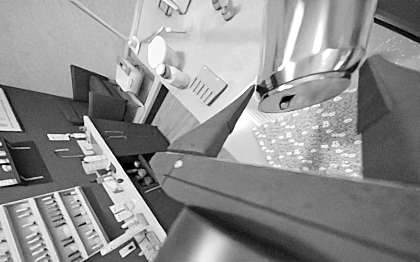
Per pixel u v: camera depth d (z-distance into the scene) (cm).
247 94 10.2
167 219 93.2
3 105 116.6
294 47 7.7
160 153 8.4
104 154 108.4
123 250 97.3
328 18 6.8
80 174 116.5
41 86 145.2
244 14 28.1
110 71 162.8
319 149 27.5
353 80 21.9
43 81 141.7
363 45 6.8
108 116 149.9
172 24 40.0
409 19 15.9
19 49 112.8
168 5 37.1
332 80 7.6
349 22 6.6
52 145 118.9
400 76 5.2
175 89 48.4
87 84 146.5
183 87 44.7
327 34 6.8
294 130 29.2
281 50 8.3
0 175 87.0
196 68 39.9
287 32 8.0
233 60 32.6
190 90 44.2
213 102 40.1
